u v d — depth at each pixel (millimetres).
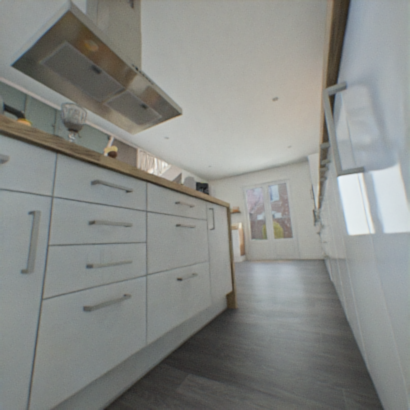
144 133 3664
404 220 204
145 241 915
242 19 1878
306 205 5278
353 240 494
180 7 1759
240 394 737
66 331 593
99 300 690
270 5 1786
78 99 1484
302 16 1890
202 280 1301
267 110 3207
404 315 248
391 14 175
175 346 1076
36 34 1081
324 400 697
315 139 4254
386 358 374
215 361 943
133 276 829
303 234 5208
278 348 1025
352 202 437
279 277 2897
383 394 460
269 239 5587
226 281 1622
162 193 1070
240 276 3177
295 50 2214
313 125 3714
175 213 1146
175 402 718
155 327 894
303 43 2143
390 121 202
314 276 2812
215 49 2146
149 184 991
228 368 887
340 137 459
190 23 1885
